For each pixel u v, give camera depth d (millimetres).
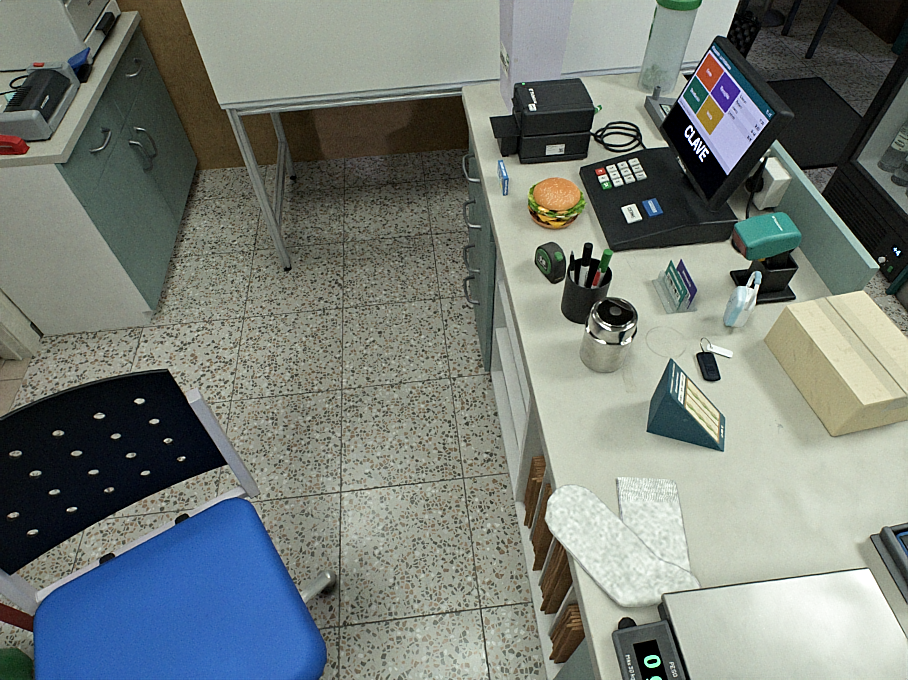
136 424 1117
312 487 1860
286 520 1794
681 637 709
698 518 860
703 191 1151
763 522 854
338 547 1739
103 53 2084
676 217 1196
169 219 2452
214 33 1685
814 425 953
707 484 893
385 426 1994
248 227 2660
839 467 906
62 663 1043
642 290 1148
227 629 1059
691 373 1022
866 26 3776
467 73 1885
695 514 864
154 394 1094
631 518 854
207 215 2719
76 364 2188
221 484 1873
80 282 2088
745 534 844
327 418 2019
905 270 2225
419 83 1889
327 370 2147
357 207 2734
